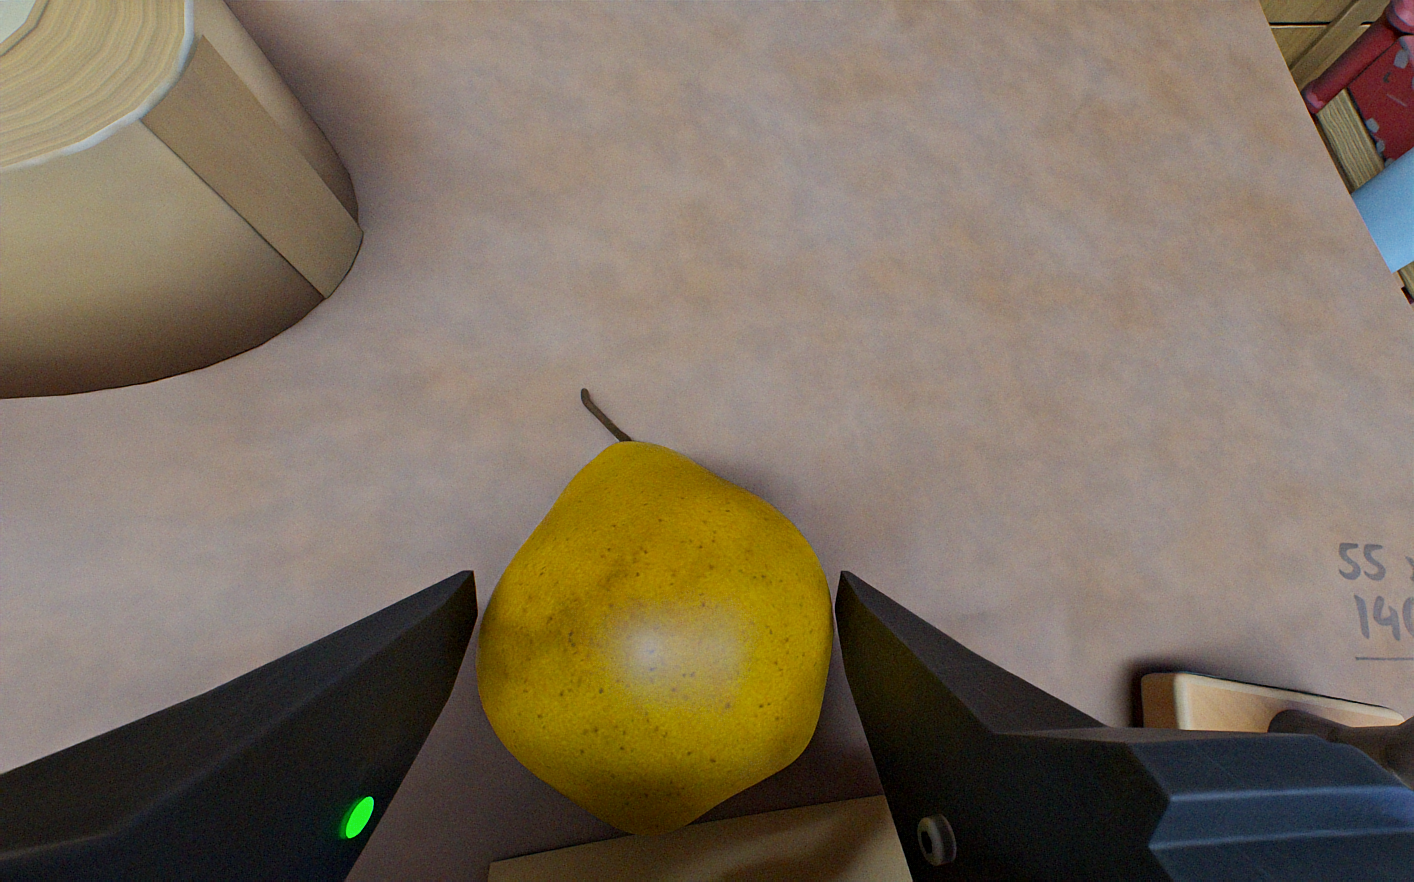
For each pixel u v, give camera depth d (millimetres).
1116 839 60
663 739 97
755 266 197
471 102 191
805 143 218
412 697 92
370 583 144
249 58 141
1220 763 59
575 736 97
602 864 136
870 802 152
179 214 129
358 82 184
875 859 149
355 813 84
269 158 140
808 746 154
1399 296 266
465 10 200
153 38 123
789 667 106
